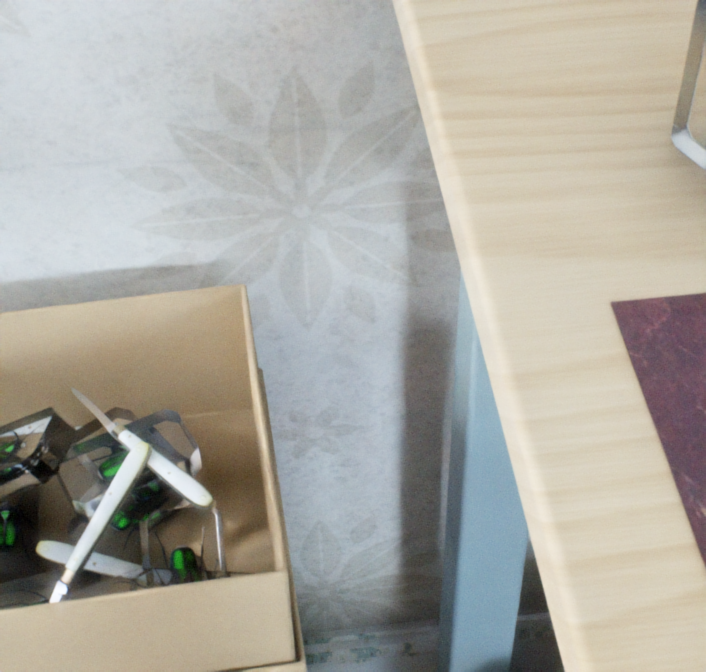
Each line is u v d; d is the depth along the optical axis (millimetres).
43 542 714
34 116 681
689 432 410
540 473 401
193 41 661
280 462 909
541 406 419
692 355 432
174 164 715
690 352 433
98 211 731
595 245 470
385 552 1002
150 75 672
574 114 522
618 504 393
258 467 789
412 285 803
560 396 422
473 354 706
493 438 757
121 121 690
